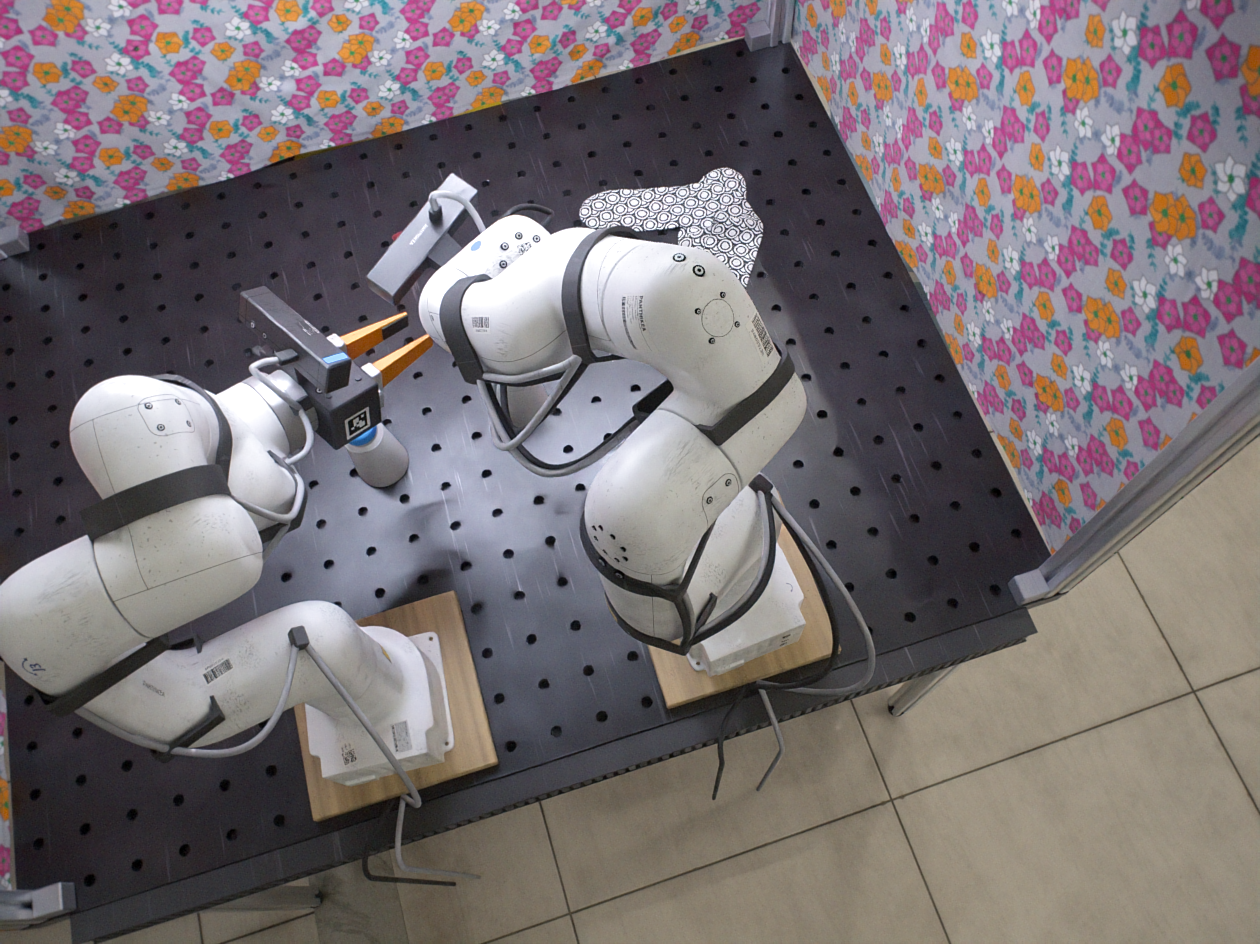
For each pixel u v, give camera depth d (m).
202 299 1.313
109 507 0.625
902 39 1.102
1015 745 1.807
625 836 1.778
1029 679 1.853
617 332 0.638
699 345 0.612
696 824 1.780
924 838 1.752
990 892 1.713
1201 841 1.728
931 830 1.757
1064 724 1.818
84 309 1.302
